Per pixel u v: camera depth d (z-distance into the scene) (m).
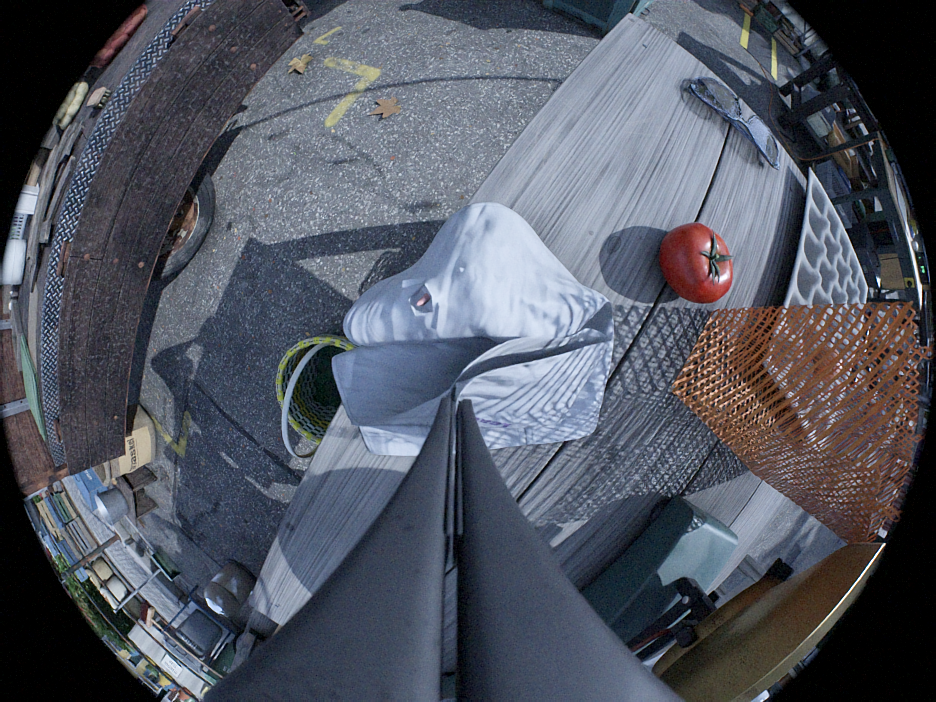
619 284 0.226
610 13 0.741
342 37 0.939
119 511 0.864
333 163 1.024
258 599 0.280
